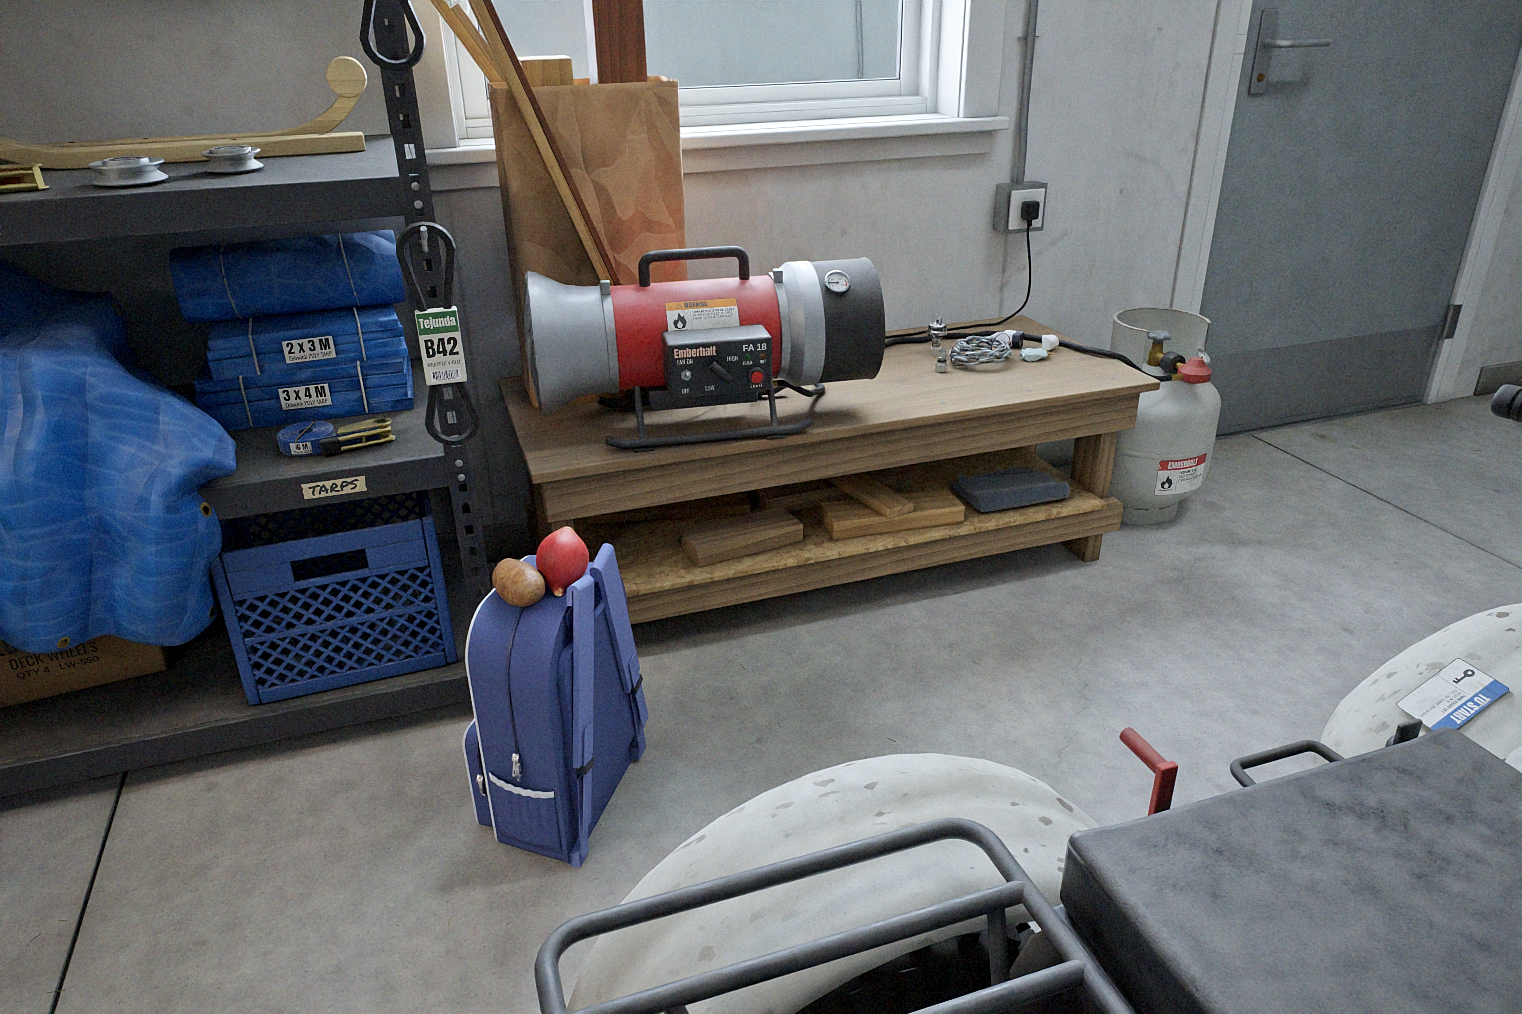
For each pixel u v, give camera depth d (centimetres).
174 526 145.3
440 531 225.3
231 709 168.6
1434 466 269.1
